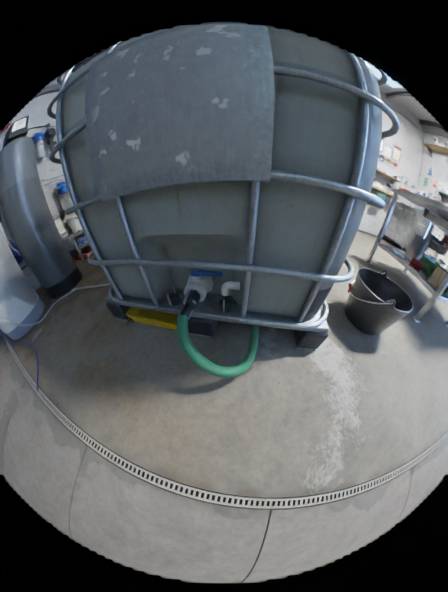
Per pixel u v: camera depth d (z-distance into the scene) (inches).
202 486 9.17
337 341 21.72
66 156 6.93
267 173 7.30
